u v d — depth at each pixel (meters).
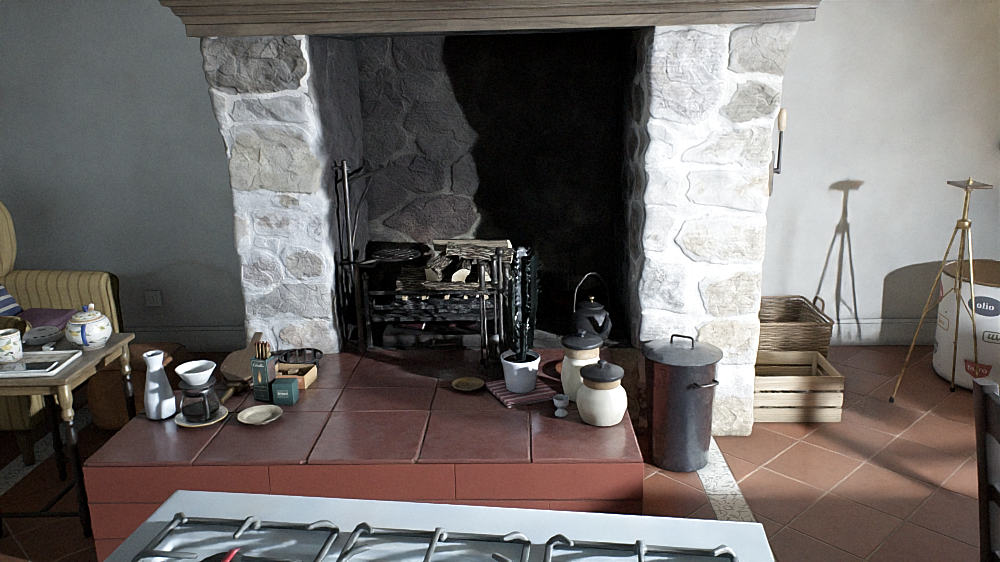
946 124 3.872
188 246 4.154
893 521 2.589
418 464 2.285
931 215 3.987
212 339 4.269
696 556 1.070
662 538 1.111
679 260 3.023
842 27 3.773
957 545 2.461
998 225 3.990
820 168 3.945
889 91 3.841
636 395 3.161
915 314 4.121
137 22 3.872
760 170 2.916
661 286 3.038
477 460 2.276
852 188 3.965
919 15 3.750
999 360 3.466
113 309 3.590
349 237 3.147
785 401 3.275
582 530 1.134
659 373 2.835
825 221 4.012
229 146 2.954
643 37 2.799
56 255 4.190
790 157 3.936
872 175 3.946
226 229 4.124
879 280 4.081
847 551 2.437
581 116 3.602
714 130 2.870
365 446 2.368
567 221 3.724
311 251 3.047
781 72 2.720
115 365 3.310
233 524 1.161
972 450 3.041
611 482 2.279
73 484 2.776
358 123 3.546
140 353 3.430
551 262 3.777
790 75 3.836
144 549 1.102
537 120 3.610
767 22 2.631
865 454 3.024
